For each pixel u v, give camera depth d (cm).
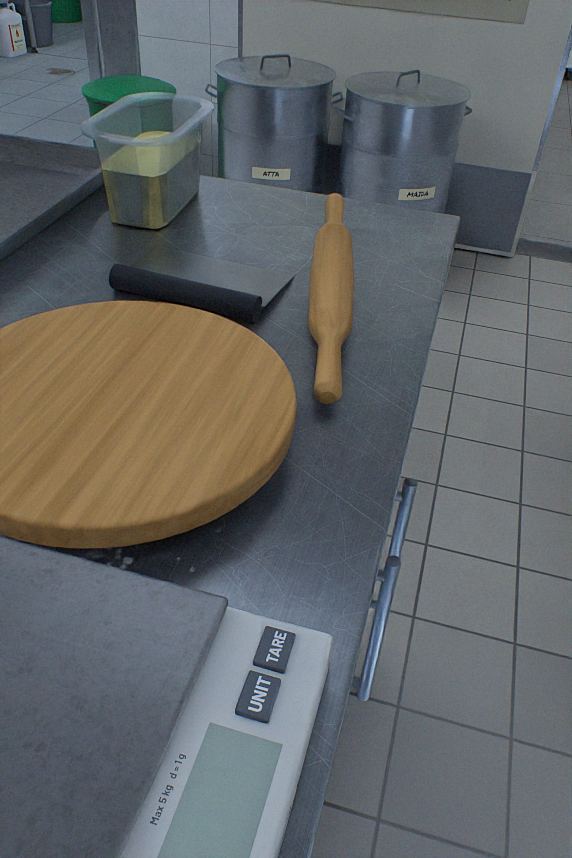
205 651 33.5
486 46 229.0
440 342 221.8
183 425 46.0
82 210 80.4
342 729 123.2
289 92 211.3
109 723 30.4
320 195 87.6
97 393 48.1
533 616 143.7
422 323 65.3
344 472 49.2
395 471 49.6
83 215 79.4
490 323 232.4
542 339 226.4
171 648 33.4
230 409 47.5
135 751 29.6
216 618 34.8
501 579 150.6
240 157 226.0
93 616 34.5
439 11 226.4
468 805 114.5
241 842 28.0
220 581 41.5
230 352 52.8
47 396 47.6
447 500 168.0
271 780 29.9
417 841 110.0
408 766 118.9
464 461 179.1
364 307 66.9
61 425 45.3
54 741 29.7
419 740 122.4
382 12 231.1
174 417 46.6
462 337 224.7
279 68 222.2
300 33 241.6
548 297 248.2
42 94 401.5
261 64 220.5
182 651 33.3
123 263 71.1
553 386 206.6
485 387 204.4
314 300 61.2
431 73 238.1
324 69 227.0
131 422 45.9
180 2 251.3
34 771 28.7
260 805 29.1
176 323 55.5
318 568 42.6
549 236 288.2
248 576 41.9
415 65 238.0
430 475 174.4
